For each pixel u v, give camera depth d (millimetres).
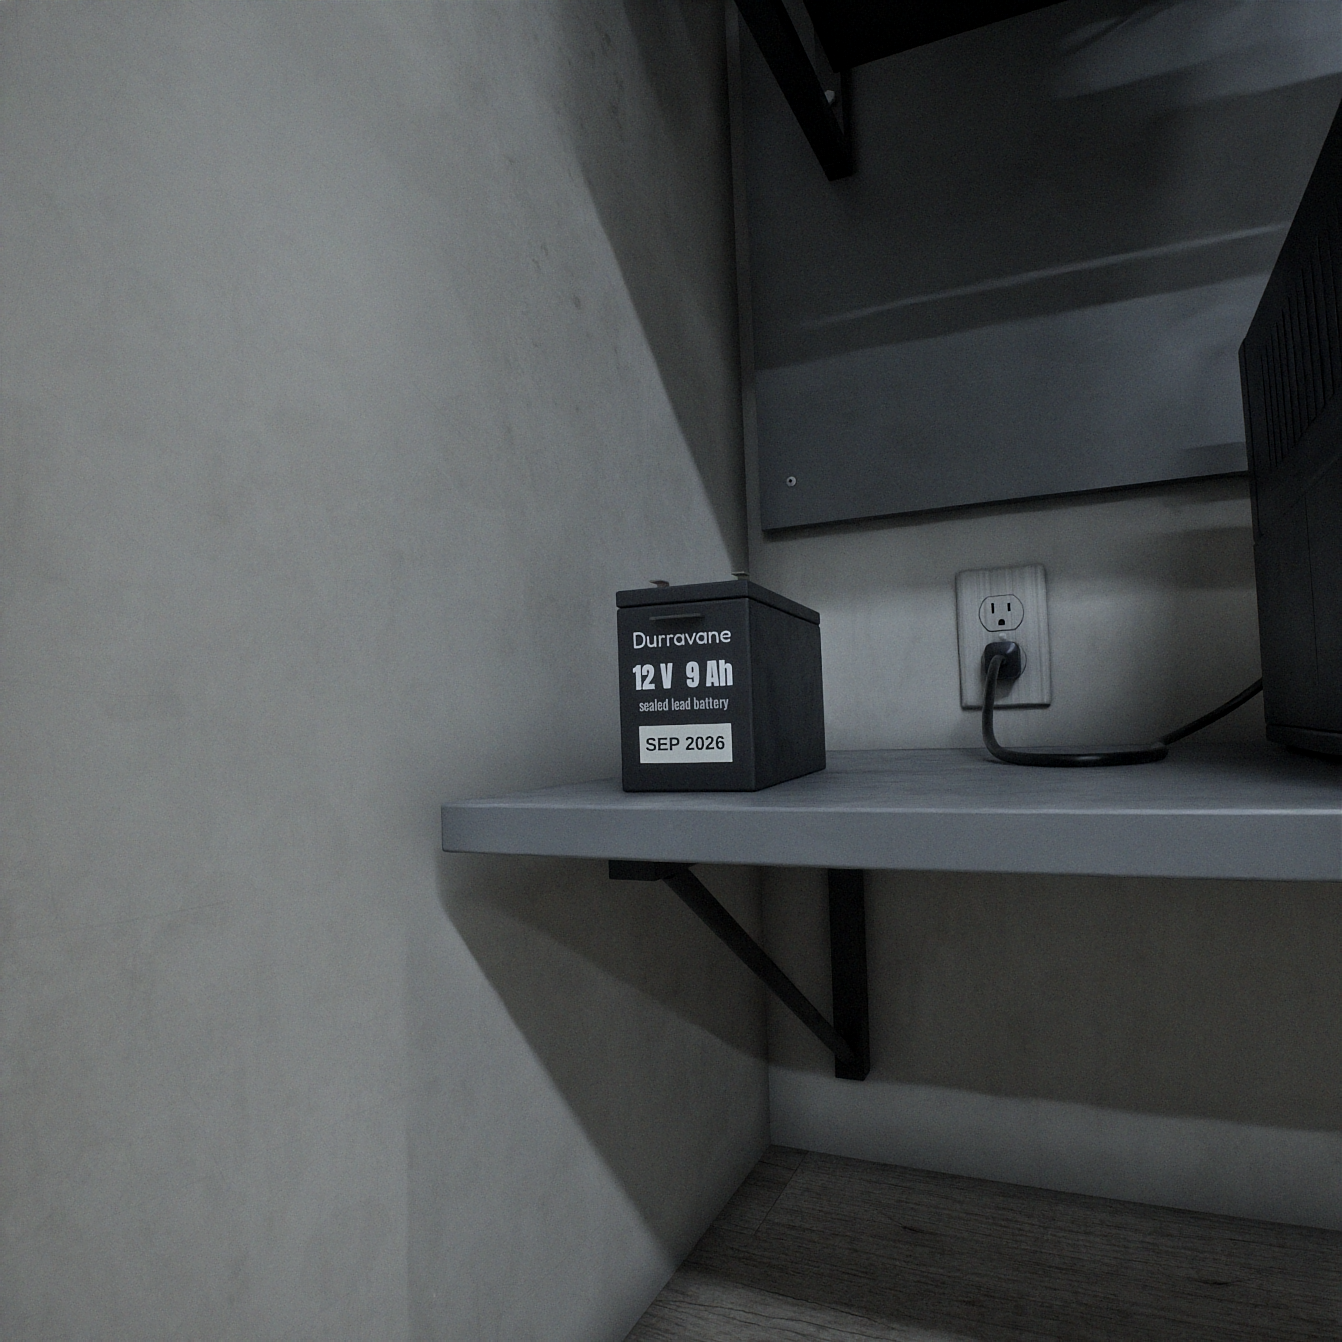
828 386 772
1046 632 705
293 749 342
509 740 471
